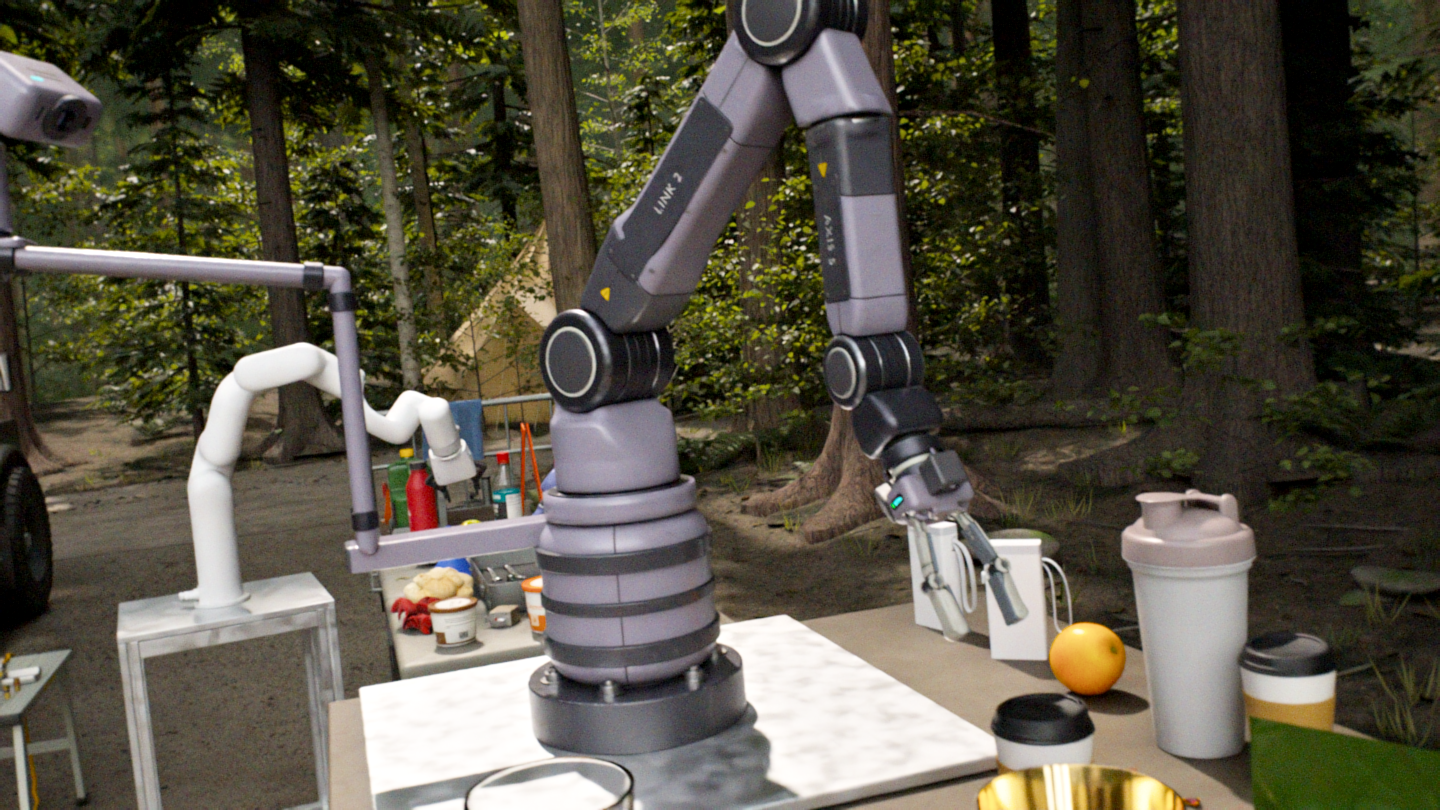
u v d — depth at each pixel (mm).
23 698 3132
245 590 2959
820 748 1005
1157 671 958
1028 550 1224
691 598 1067
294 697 4569
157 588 6972
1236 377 4654
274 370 2760
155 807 2605
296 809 3095
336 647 2761
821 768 962
